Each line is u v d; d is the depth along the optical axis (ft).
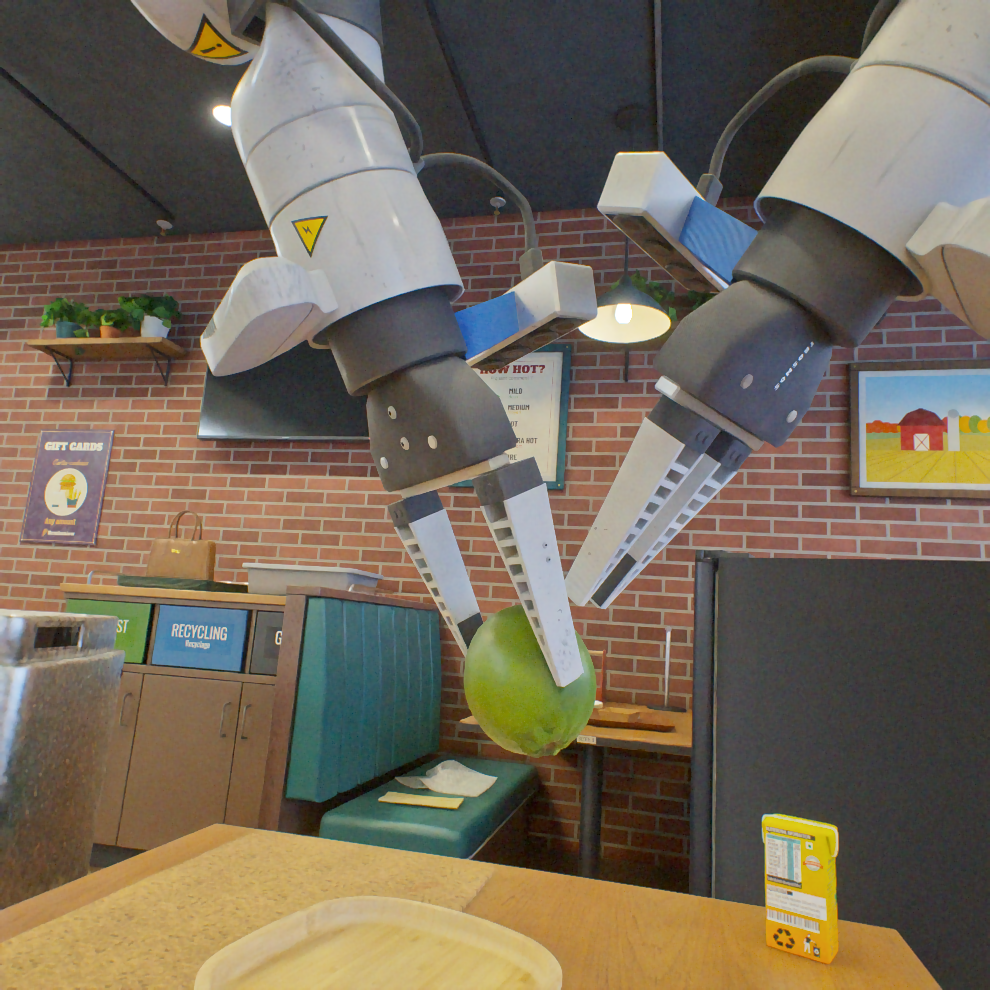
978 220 0.733
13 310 13.818
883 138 0.834
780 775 4.309
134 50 9.008
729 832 4.391
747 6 7.770
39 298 13.729
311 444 11.866
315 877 2.423
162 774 9.407
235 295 0.887
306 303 0.893
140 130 10.473
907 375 9.909
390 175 1.009
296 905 2.182
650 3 7.802
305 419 11.592
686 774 9.668
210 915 2.077
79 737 5.465
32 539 12.754
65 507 12.721
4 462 13.219
